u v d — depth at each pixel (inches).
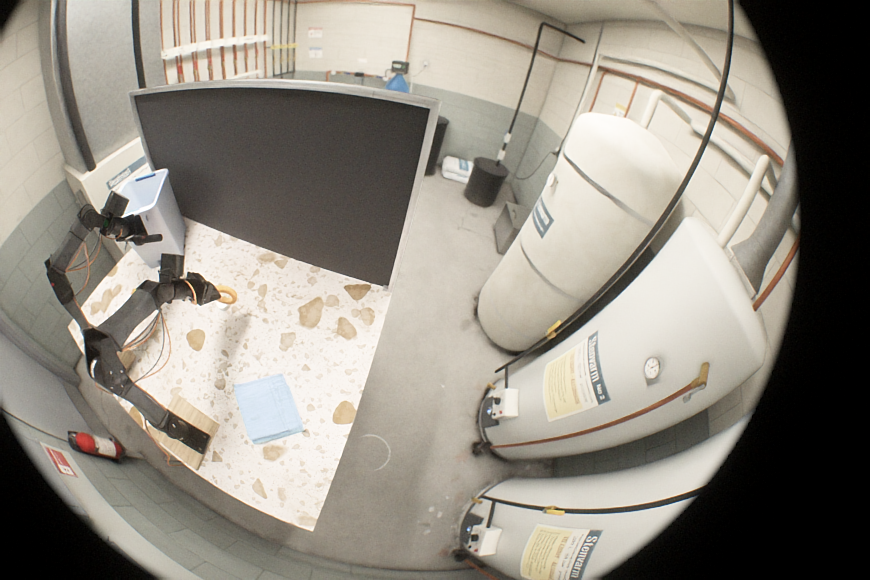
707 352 6.30
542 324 50.51
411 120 21.38
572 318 30.16
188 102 25.57
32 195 19.57
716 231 15.84
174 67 58.30
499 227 103.37
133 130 37.08
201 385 22.01
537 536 9.21
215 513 19.93
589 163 33.40
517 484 26.86
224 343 27.25
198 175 34.14
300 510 13.17
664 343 12.46
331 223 32.41
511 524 15.35
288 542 19.28
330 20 109.16
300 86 20.94
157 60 35.32
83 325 14.05
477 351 64.02
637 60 34.53
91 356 8.60
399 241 31.20
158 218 28.88
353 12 104.25
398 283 81.11
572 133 39.40
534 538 9.18
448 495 32.49
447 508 29.60
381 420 48.01
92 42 17.01
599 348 23.01
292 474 16.60
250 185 32.13
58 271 11.09
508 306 57.33
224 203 36.50
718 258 8.16
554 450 24.27
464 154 142.33
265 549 14.41
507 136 104.44
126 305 13.70
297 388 24.90
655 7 9.82
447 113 129.68
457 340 66.68
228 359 25.73
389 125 22.24
